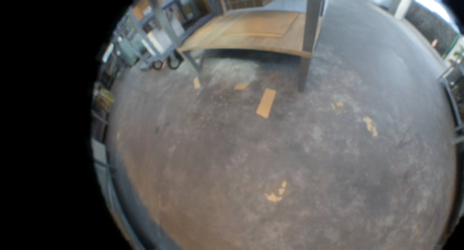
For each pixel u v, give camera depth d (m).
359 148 0.425
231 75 0.572
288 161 0.411
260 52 0.642
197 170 0.390
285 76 0.560
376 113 0.485
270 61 0.606
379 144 0.428
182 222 0.294
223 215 0.331
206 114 0.484
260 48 0.345
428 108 0.512
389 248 0.232
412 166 0.378
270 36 0.347
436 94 0.588
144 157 0.387
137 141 0.420
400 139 0.433
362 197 0.353
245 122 0.468
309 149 0.427
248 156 0.417
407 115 0.484
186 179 0.372
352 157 0.412
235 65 0.602
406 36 1.109
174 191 0.345
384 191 0.352
